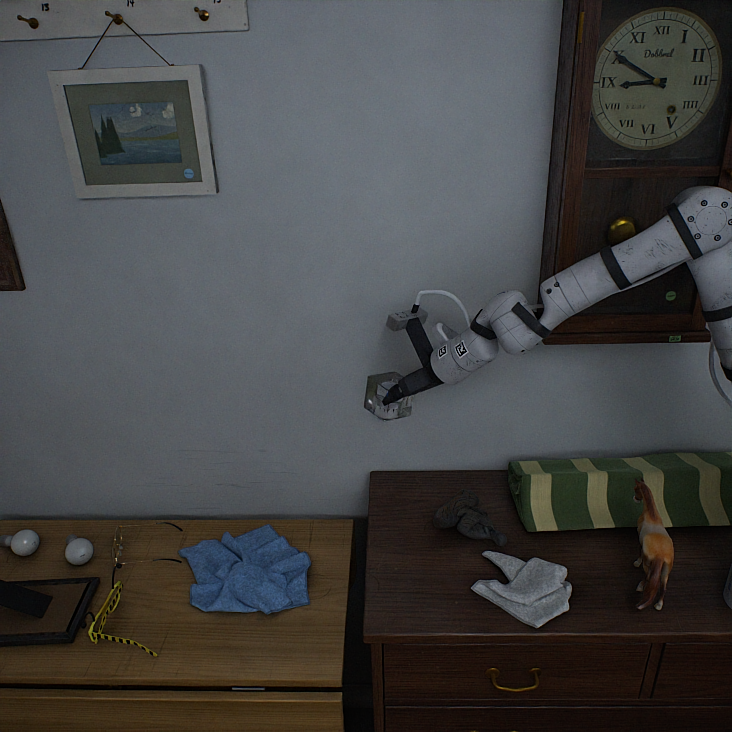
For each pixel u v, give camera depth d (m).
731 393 1.424
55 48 1.159
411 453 1.517
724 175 1.101
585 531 1.300
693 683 1.138
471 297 1.344
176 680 1.147
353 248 1.306
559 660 1.121
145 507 1.609
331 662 1.169
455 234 1.287
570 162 1.099
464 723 1.202
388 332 1.384
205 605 1.293
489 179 1.239
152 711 1.150
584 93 1.051
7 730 1.188
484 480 1.470
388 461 1.528
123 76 1.148
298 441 1.511
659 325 1.224
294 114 1.197
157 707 1.145
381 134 1.209
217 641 1.219
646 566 1.108
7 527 1.544
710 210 0.881
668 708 1.169
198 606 1.289
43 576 1.389
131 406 1.483
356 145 1.218
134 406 1.482
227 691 1.147
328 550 1.441
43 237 1.314
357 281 1.336
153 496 1.594
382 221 1.280
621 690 1.151
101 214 1.290
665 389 1.425
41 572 1.401
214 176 1.231
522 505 1.318
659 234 0.912
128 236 1.308
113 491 1.591
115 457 1.546
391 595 1.160
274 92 1.182
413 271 1.323
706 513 1.295
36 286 1.361
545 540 1.280
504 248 1.297
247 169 1.243
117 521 1.554
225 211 1.280
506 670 1.136
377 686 1.163
